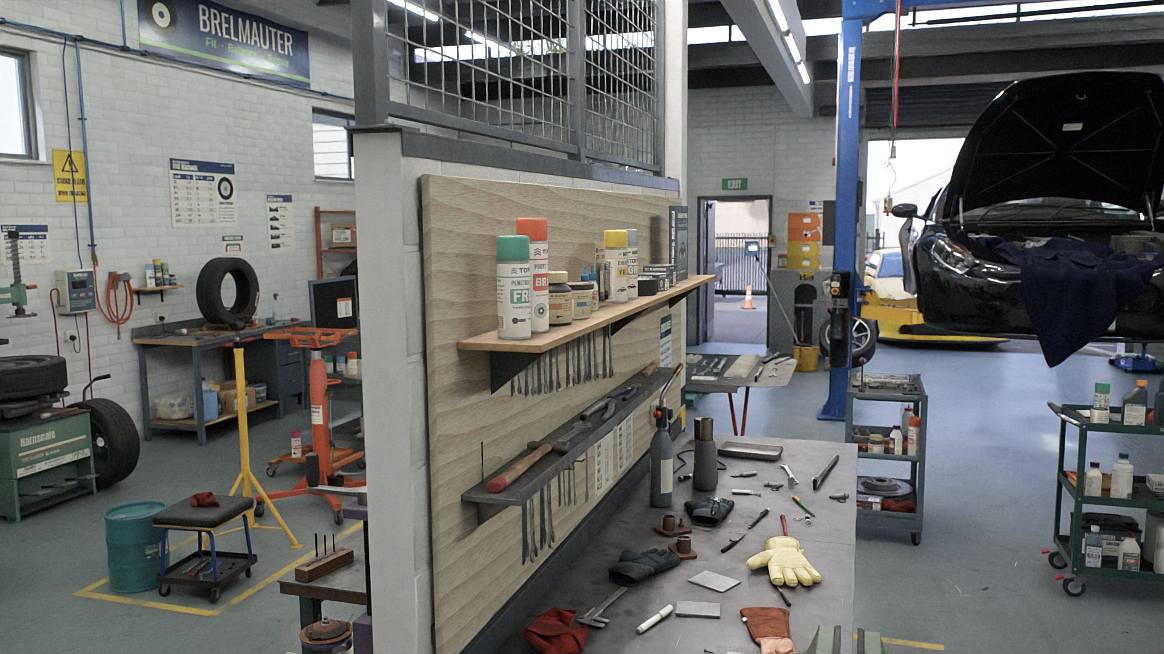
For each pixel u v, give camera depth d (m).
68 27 6.701
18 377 5.491
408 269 1.558
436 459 1.633
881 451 4.942
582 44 2.623
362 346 1.594
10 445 5.410
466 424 1.745
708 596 2.218
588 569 2.394
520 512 2.042
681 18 3.706
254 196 8.806
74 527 5.372
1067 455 6.784
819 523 2.737
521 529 2.052
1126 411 4.122
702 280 3.276
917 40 9.676
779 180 12.118
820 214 12.004
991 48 9.451
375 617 1.657
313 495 5.957
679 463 3.417
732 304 18.660
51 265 6.623
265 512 5.618
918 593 4.333
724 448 3.599
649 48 10.578
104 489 6.130
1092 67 10.616
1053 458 6.704
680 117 3.757
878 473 6.353
